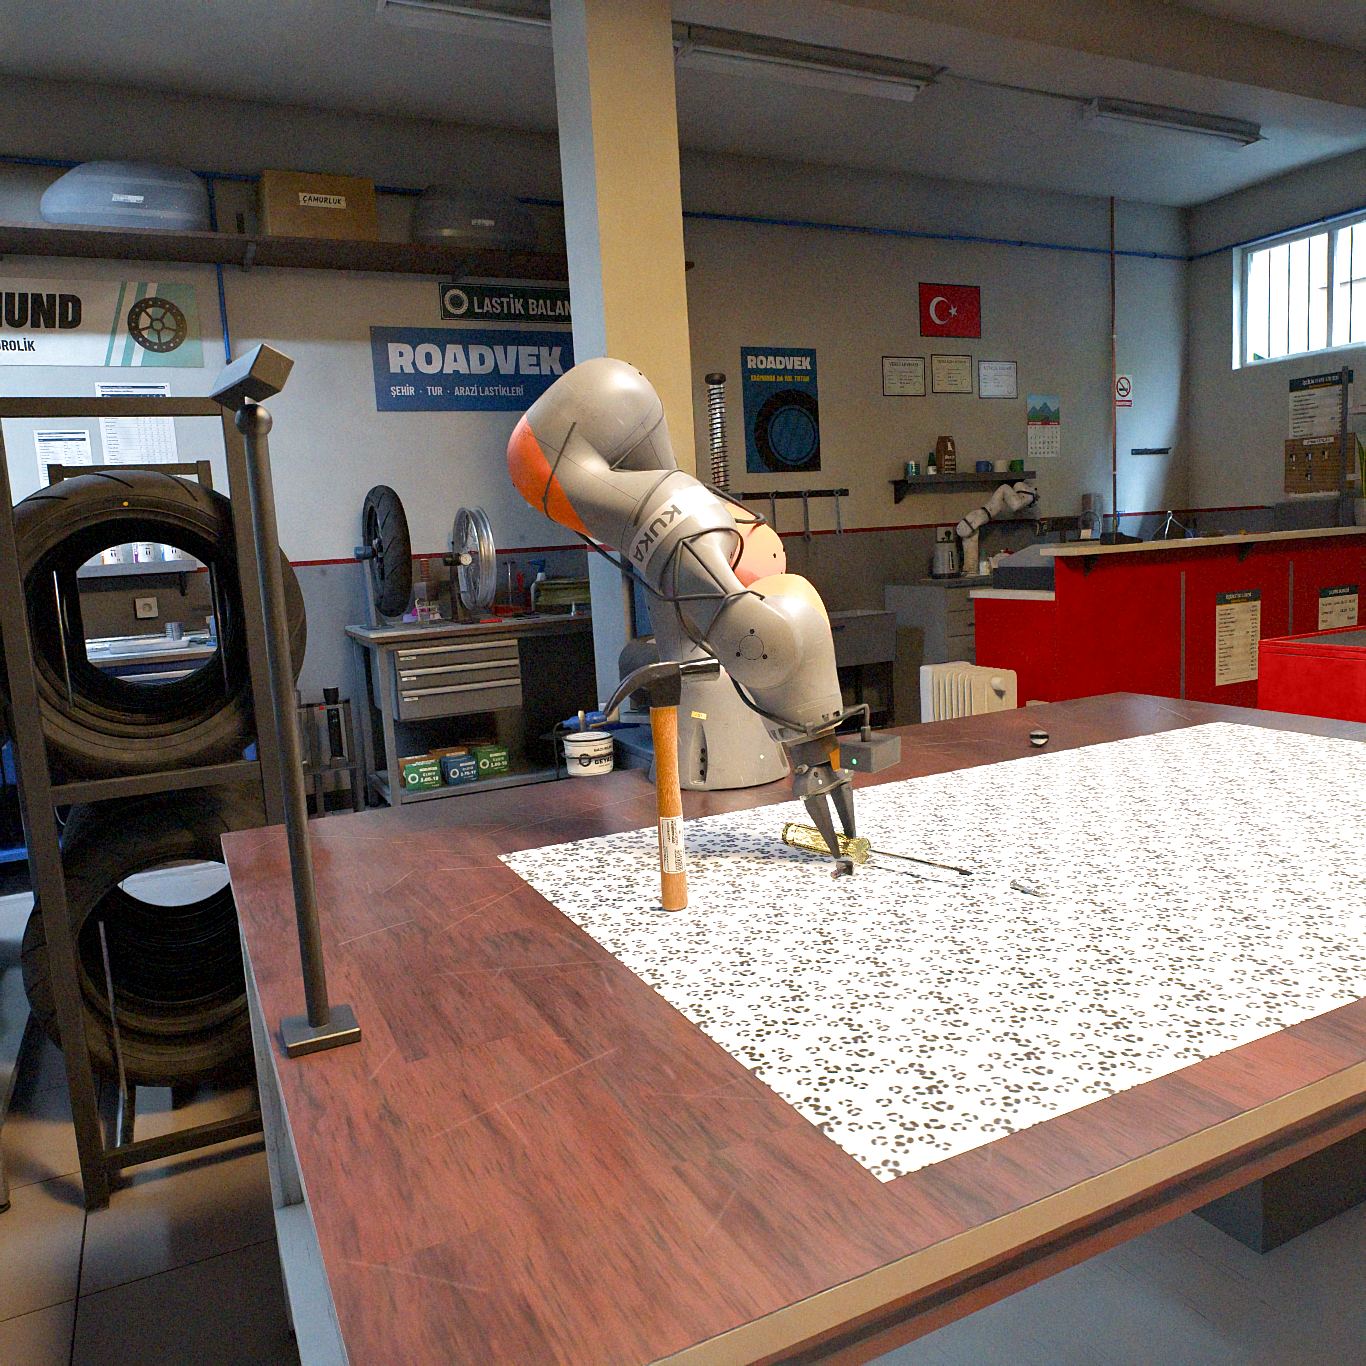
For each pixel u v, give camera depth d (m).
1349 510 6.580
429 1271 0.613
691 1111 0.769
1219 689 4.884
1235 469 7.359
